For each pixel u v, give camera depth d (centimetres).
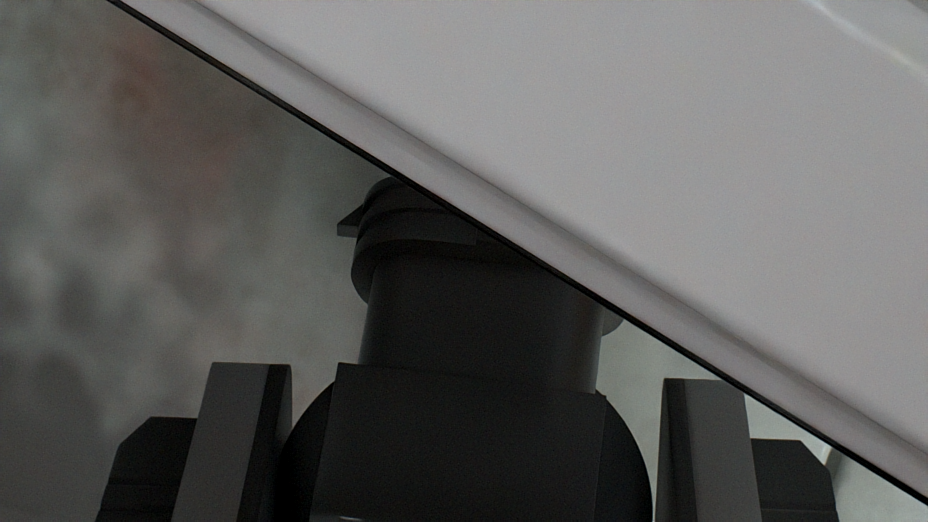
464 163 8.1
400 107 8.0
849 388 8.2
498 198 8.4
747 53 7.9
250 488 20.5
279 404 21.7
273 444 21.2
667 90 7.9
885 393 8.2
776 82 7.9
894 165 8.0
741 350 8.5
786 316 8.2
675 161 8.0
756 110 7.9
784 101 7.9
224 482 20.6
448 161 8.3
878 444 8.6
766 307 8.2
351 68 8.0
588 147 8.0
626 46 7.9
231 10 7.9
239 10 7.9
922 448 8.3
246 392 21.9
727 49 7.9
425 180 8.4
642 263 8.1
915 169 8.0
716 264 8.1
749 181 8.0
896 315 8.1
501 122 8.0
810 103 7.9
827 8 7.8
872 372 8.2
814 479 21.6
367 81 8.0
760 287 8.1
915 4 8.0
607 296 8.5
